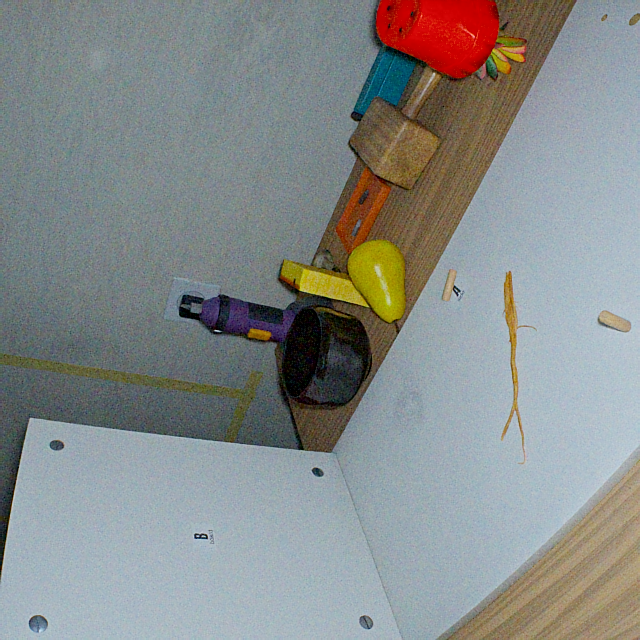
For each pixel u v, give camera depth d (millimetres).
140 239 760
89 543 408
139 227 746
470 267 444
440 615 412
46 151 628
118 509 447
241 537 479
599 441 301
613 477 291
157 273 807
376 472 542
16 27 511
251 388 1018
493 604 382
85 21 529
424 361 491
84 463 470
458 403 438
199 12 558
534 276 371
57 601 355
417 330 509
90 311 819
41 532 394
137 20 546
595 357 312
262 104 666
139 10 538
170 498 482
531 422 358
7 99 563
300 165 743
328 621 441
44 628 333
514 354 378
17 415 918
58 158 640
